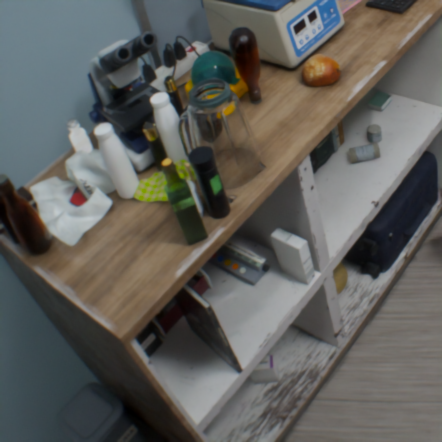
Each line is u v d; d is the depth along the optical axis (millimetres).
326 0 1725
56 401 1637
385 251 2102
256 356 1480
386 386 1960
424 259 2400
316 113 1506
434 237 2487
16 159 1377
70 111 1497
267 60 1688
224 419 1741
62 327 1444
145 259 1168
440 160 2393
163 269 1144
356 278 2164
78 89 1504
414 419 1847
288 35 1610
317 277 1664
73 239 1221
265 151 1408
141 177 1374
